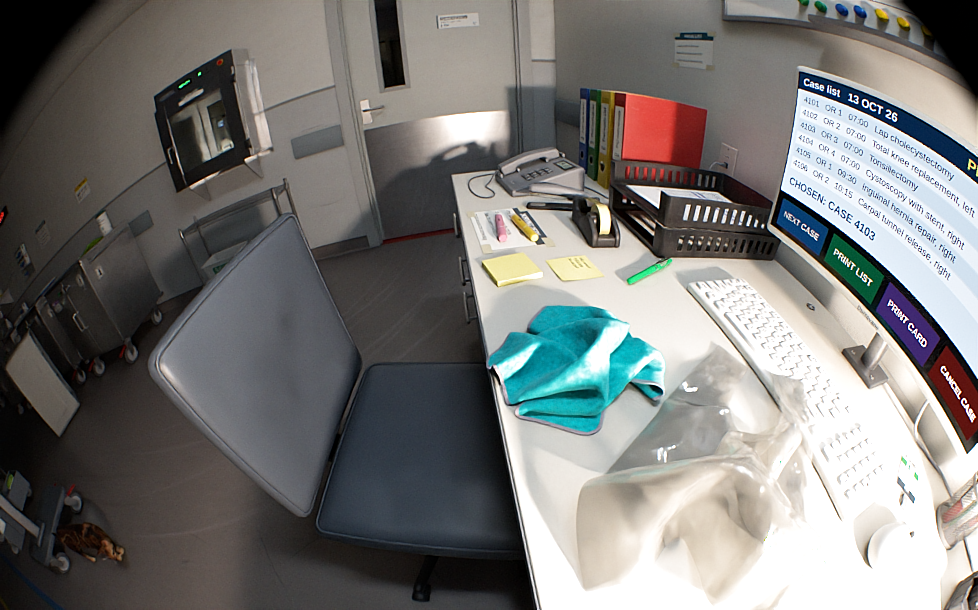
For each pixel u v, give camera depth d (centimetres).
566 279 55.2
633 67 91.6
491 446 70.5
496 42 147.0
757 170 61.3
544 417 37.9
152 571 85.2
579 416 37.7
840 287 34.2
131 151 115.8
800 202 37.0
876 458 26.8
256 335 47.8
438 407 77.5
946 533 17.0
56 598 52.7
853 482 26.0
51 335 124.7
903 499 23.5
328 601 89.1
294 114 153.2
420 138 191.7
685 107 63.6
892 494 25.0
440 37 139.9
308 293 62.2
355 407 80.3
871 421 33.0
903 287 22.3
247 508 109.3
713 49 52.5
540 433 36.9
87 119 67.7
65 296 113.9
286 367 56.8
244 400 45.1
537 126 190.6
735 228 56.1
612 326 38.0
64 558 67.9
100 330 147.4
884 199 20.8
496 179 93.9
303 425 61.3
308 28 110.3
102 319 142.7
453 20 131.4
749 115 54.9
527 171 88.3
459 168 212.5
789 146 34.1
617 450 35.0
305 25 107.9
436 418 75.5
